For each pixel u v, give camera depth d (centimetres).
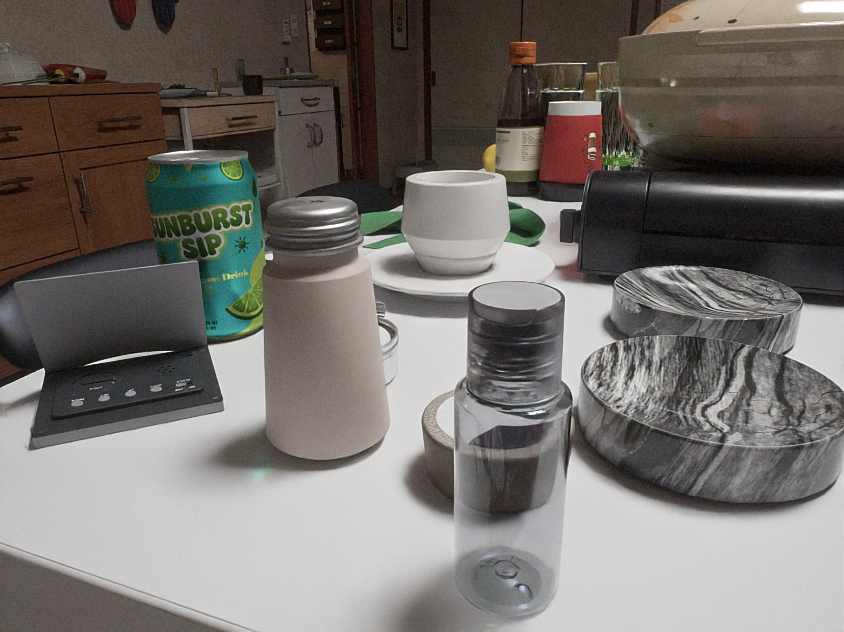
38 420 30.3
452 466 24.2
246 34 326.0
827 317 42.9
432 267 48.4
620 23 464.5
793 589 20.5
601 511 24.3
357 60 465.6
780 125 47.8
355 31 458.0
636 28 461.8
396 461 27.8
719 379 30.4
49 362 34.3
